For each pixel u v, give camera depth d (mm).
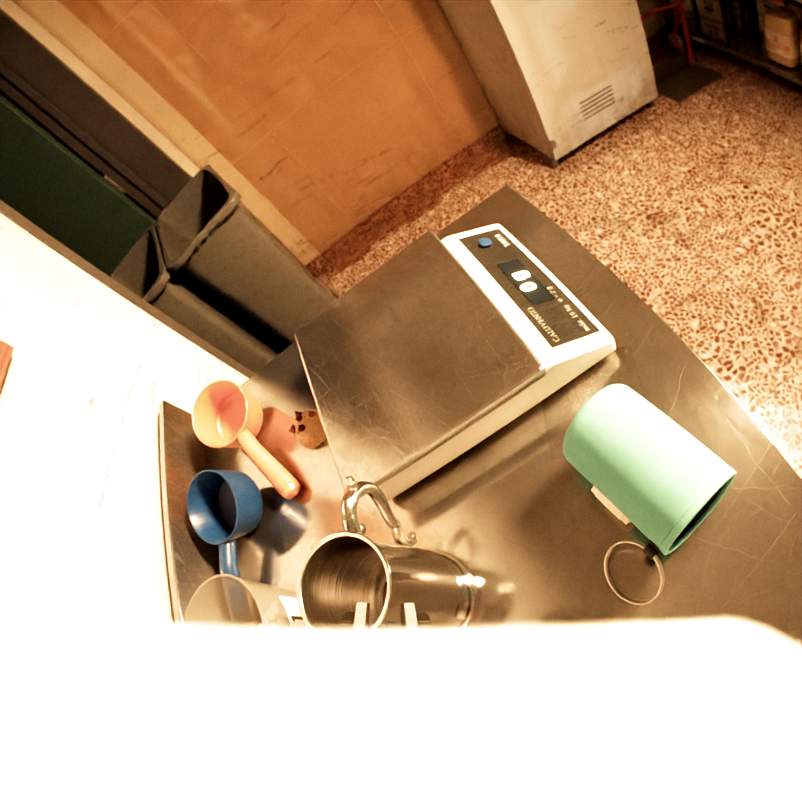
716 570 296
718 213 1284
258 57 1398
